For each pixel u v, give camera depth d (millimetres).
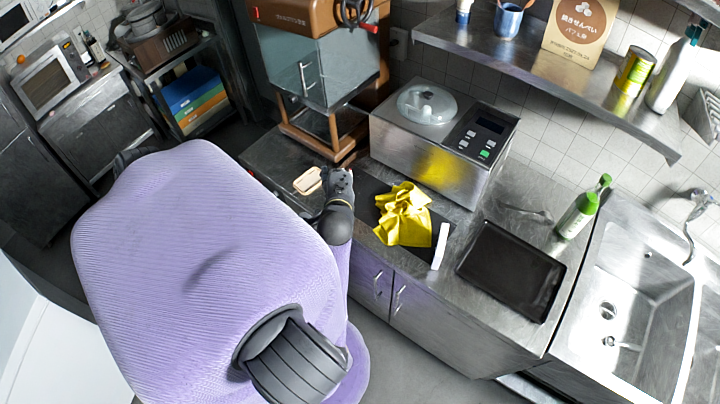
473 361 1066
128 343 310
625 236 928
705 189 667
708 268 745
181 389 301
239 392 408
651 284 949
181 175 483
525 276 847
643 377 776
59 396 815
